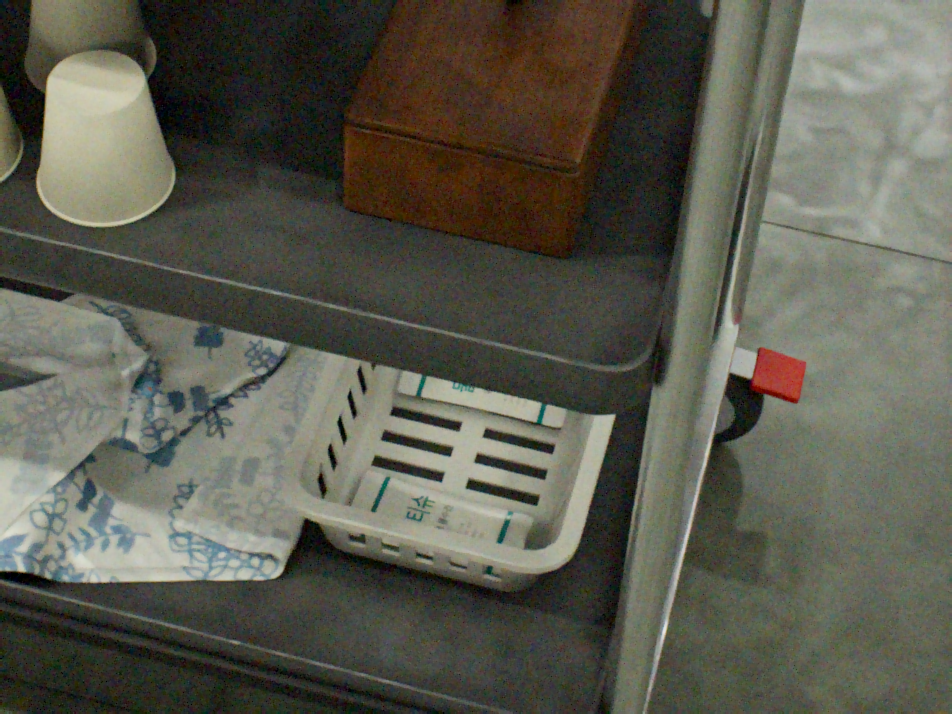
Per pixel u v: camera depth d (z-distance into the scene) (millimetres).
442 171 1155
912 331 1855
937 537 1708
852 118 2033
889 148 2008
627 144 1241
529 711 1360
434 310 1149
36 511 1410
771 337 1843
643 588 1234
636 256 1182
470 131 1141
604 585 1426
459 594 1417
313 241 1179
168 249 1171
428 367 1123
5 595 1384
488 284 1163
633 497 1476
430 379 1525
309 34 1295
